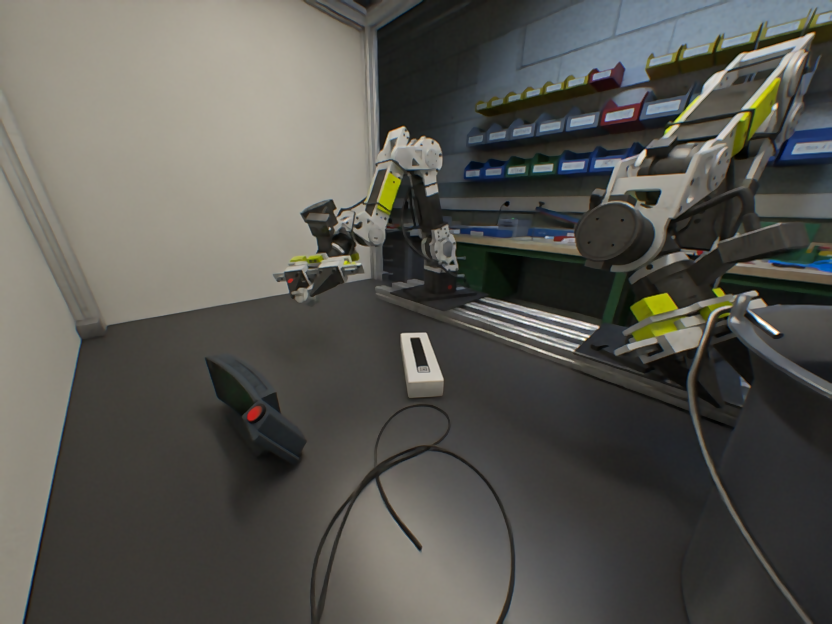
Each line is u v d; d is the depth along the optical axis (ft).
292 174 3.004
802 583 0.459
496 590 0.769
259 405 1.022
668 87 4.454
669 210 0.950
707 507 0.725
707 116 1.087
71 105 1.919
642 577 0.804
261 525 0.910
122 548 0.841
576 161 4.874
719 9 3.931
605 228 0.967
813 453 0.447
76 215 2.067
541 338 1.992
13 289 1.292
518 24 5.649
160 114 2.217
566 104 5.436
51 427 1.174
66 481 1.037
